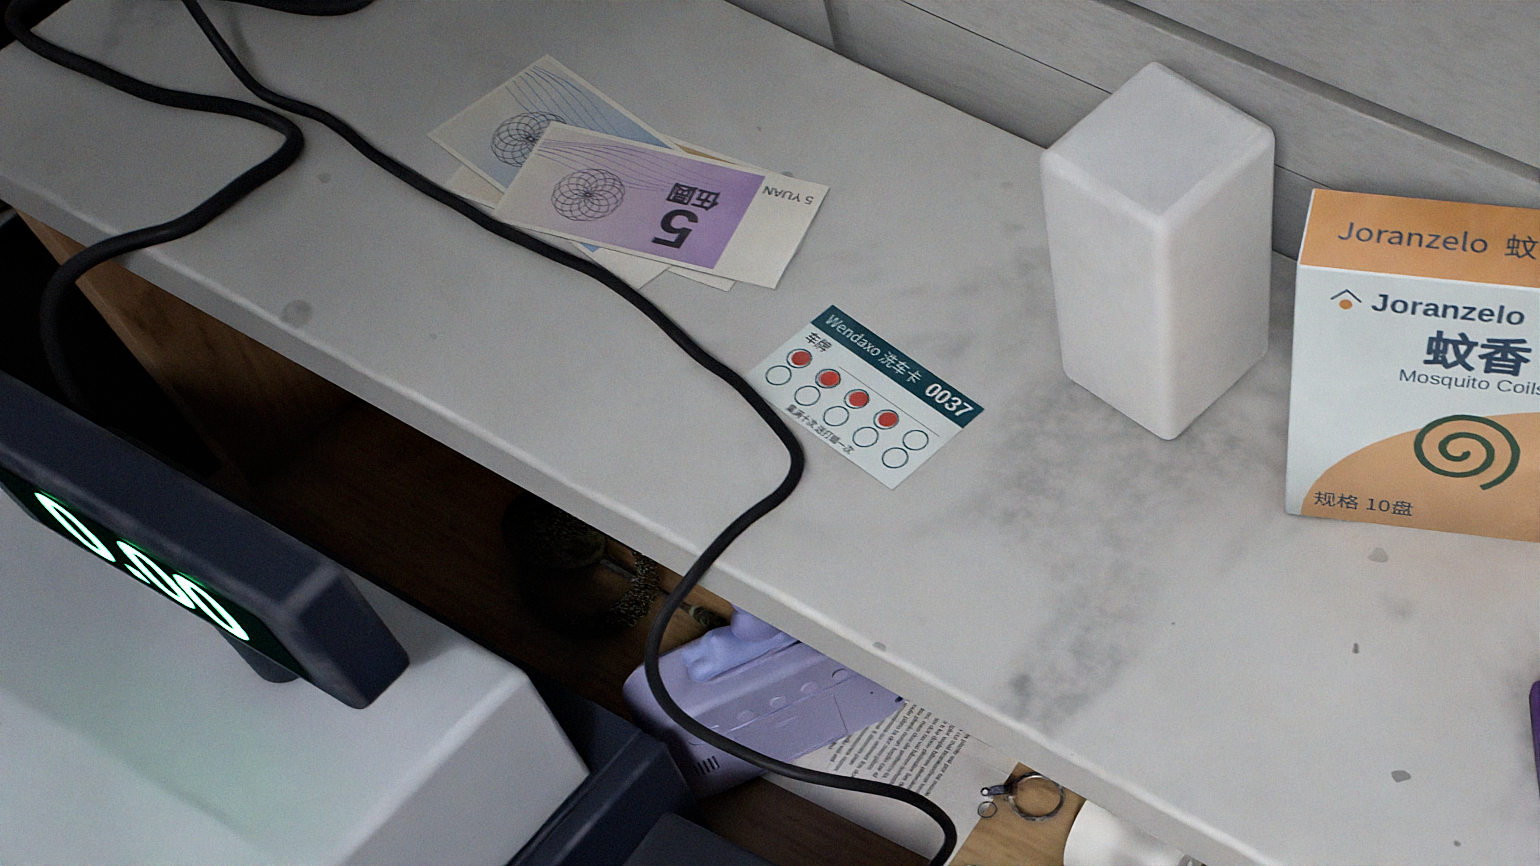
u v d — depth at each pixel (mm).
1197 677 665
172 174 802
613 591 990
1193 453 714
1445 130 673
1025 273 763
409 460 1037
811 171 794
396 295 767
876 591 688
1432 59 652
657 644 684
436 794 729
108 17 849
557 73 826
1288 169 728
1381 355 613
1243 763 646
